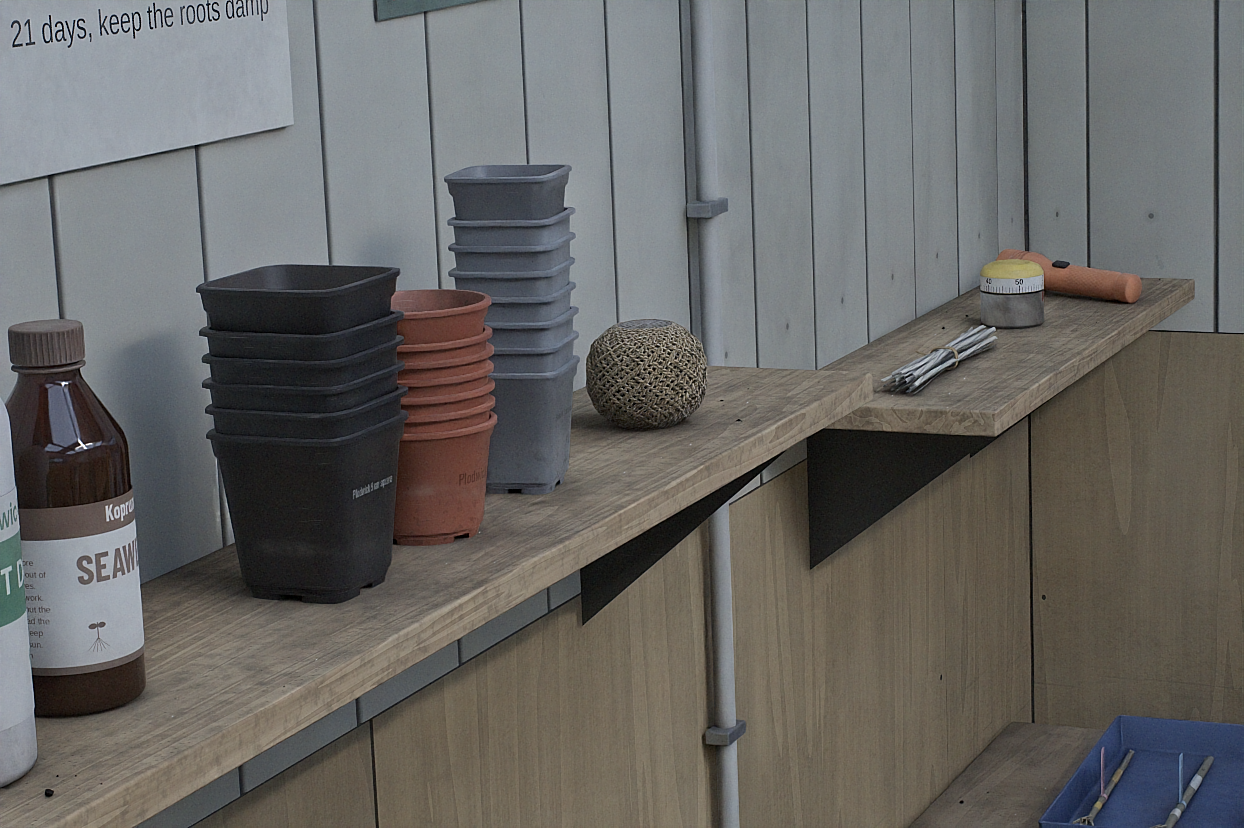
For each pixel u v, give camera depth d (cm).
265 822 176.3
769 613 254.1
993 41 308.4
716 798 244.5
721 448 190.9
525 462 178.8
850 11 266.5
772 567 254.3
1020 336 273.7
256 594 157.1
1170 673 326.5
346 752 185.3
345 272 158.9
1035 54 318.7
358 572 156.0
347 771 185.5
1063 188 320.4
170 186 163.4
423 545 167.5
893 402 244.5
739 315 244.6
